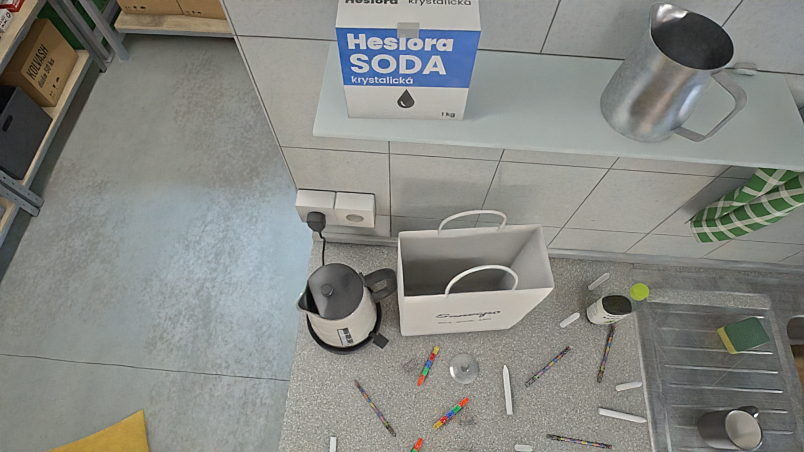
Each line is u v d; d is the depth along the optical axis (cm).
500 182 86.3
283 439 96.0
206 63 255.5
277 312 193.9
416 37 41.3
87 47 236.7
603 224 99.1
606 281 112.3
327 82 54.5
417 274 102.6
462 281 109.3
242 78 250.8
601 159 77.0
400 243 85.1
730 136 51.9
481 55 56.8
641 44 45.4
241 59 257.0
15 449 168.8
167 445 170.7
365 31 40.8
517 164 80.3
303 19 54.9
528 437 96.7
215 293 197.1
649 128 48.9
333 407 98.9
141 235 208.7
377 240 113.2
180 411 176.1
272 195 218.7
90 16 227.3
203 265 202.7
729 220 78.5
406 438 96.4
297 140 78.4
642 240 105.1
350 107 50.5
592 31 53.4
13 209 199.1
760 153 50.9
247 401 178.1
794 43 52.2
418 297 75.4
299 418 97.9
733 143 51.4
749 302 110.3
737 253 107.9
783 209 69.6
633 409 99.3
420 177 86.7
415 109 50.6
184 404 177.2
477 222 102.7
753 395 101.1
